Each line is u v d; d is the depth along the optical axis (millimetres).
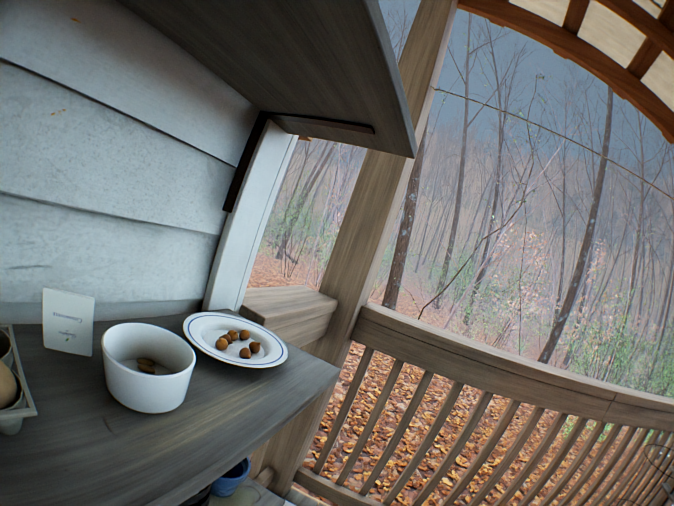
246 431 209
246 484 431
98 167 228
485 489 739
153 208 317
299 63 242
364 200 907
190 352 227
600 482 539
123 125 243
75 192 207
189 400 216
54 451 76
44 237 184
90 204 229
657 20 306
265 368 339
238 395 259
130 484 97
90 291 251
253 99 366
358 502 857
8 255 140
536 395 716
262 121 418
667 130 606
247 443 194
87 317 185
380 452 2203
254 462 830
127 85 220
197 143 347
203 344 303
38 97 130
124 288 301
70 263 221
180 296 402
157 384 169
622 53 655
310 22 175
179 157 336
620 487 477
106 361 158
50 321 156
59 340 163
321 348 905
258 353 363
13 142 119
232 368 307
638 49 549
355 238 905
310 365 395
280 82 294
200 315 375
